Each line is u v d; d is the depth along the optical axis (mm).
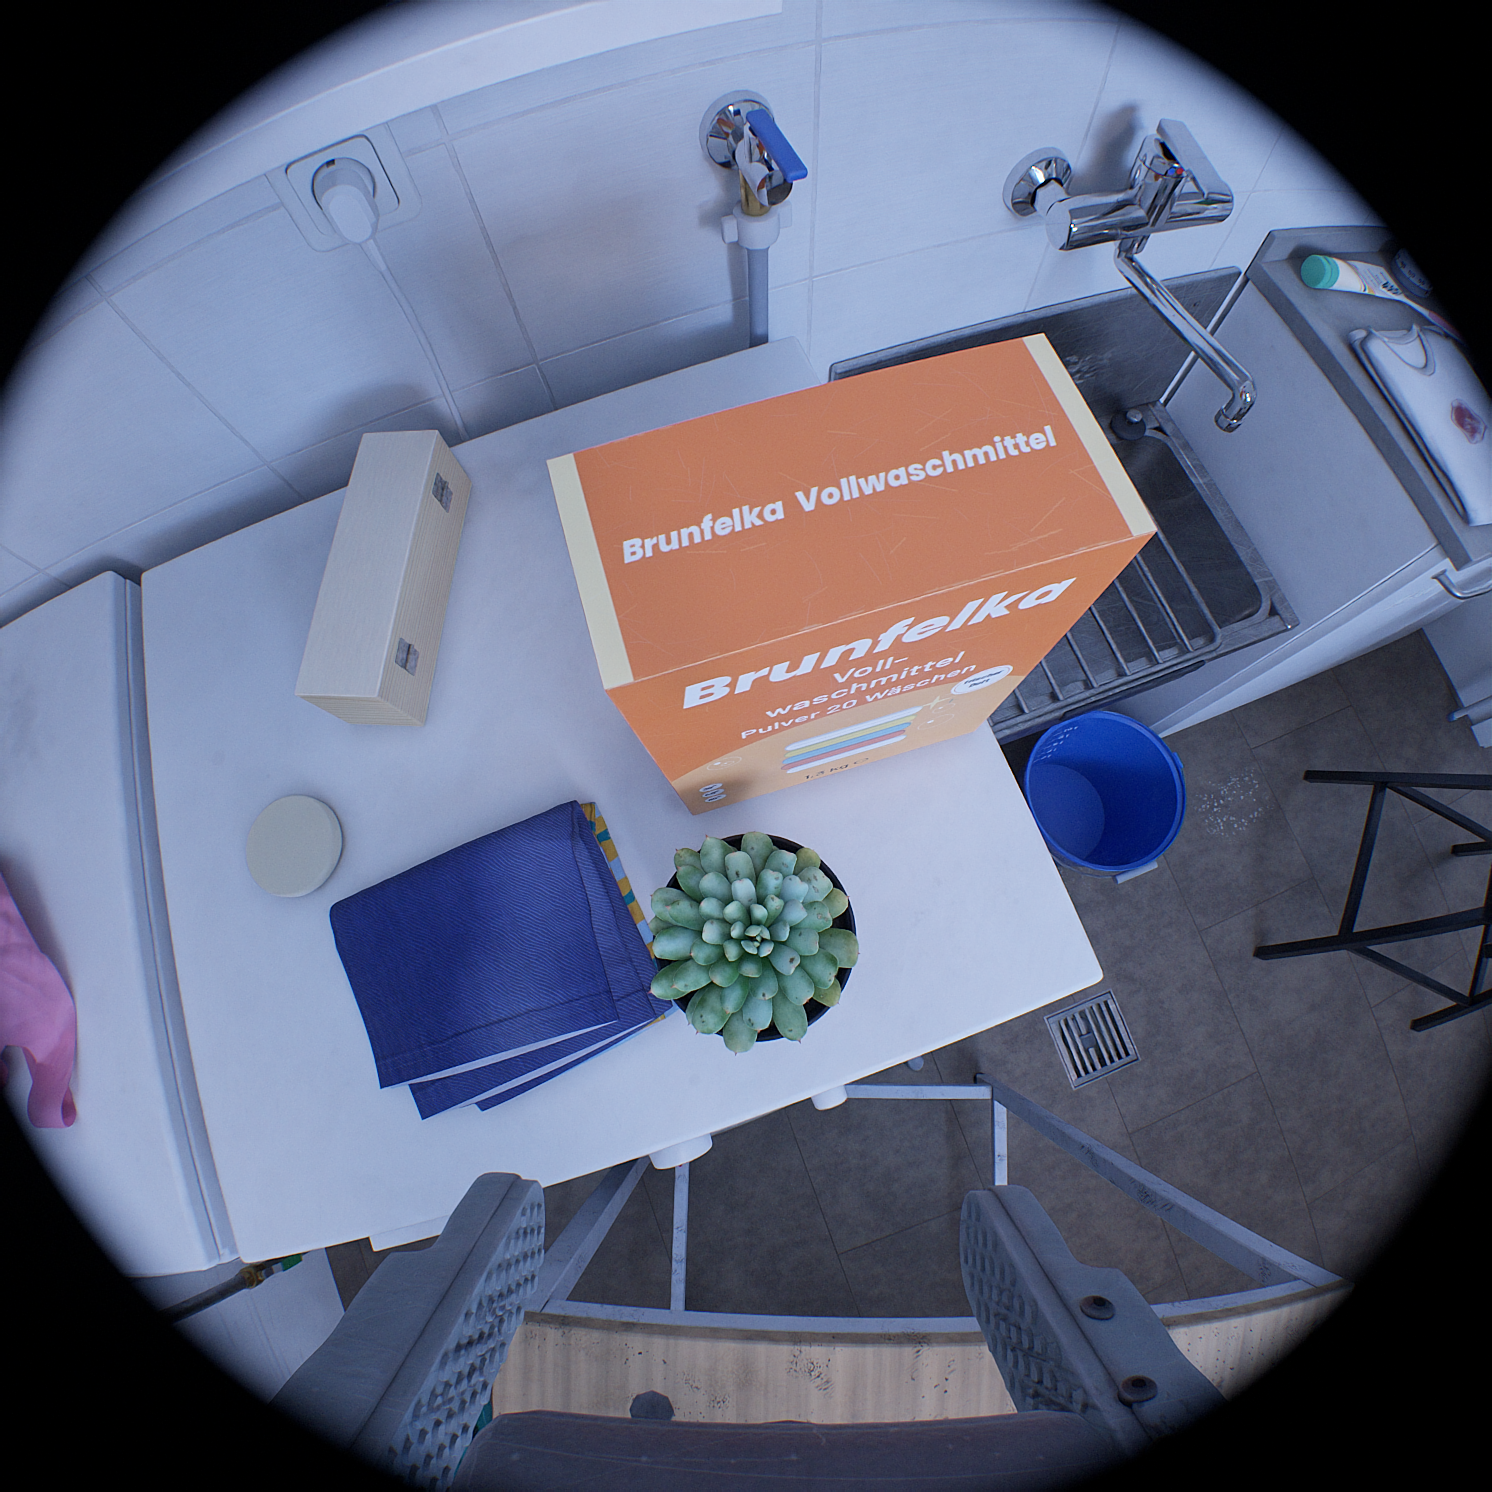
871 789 472
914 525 243
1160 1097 1288
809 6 380
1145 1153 1262
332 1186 416
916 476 249
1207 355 542
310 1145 424
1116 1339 73
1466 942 1320
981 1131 1292
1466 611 1386
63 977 459
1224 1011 1324
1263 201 639
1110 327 763
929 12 399
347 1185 416
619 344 599
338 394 540
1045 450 250
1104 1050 1320
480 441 565
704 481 252
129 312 402
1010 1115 1297
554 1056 421
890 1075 1329
